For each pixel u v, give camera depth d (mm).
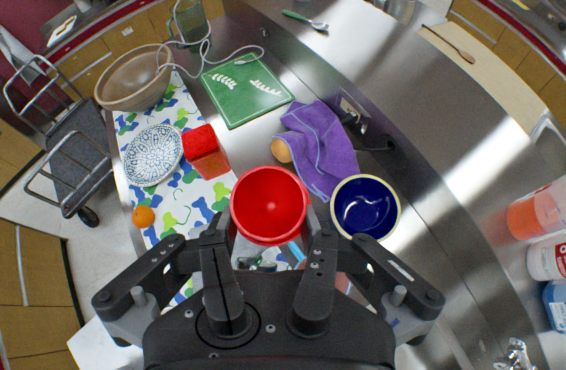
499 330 331
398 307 77
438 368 432
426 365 475
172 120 660
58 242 1355
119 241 1464
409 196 497
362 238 111
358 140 581
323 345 58
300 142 534
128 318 68
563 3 1368
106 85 636
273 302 76
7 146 1459
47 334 830
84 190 1322
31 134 1653
